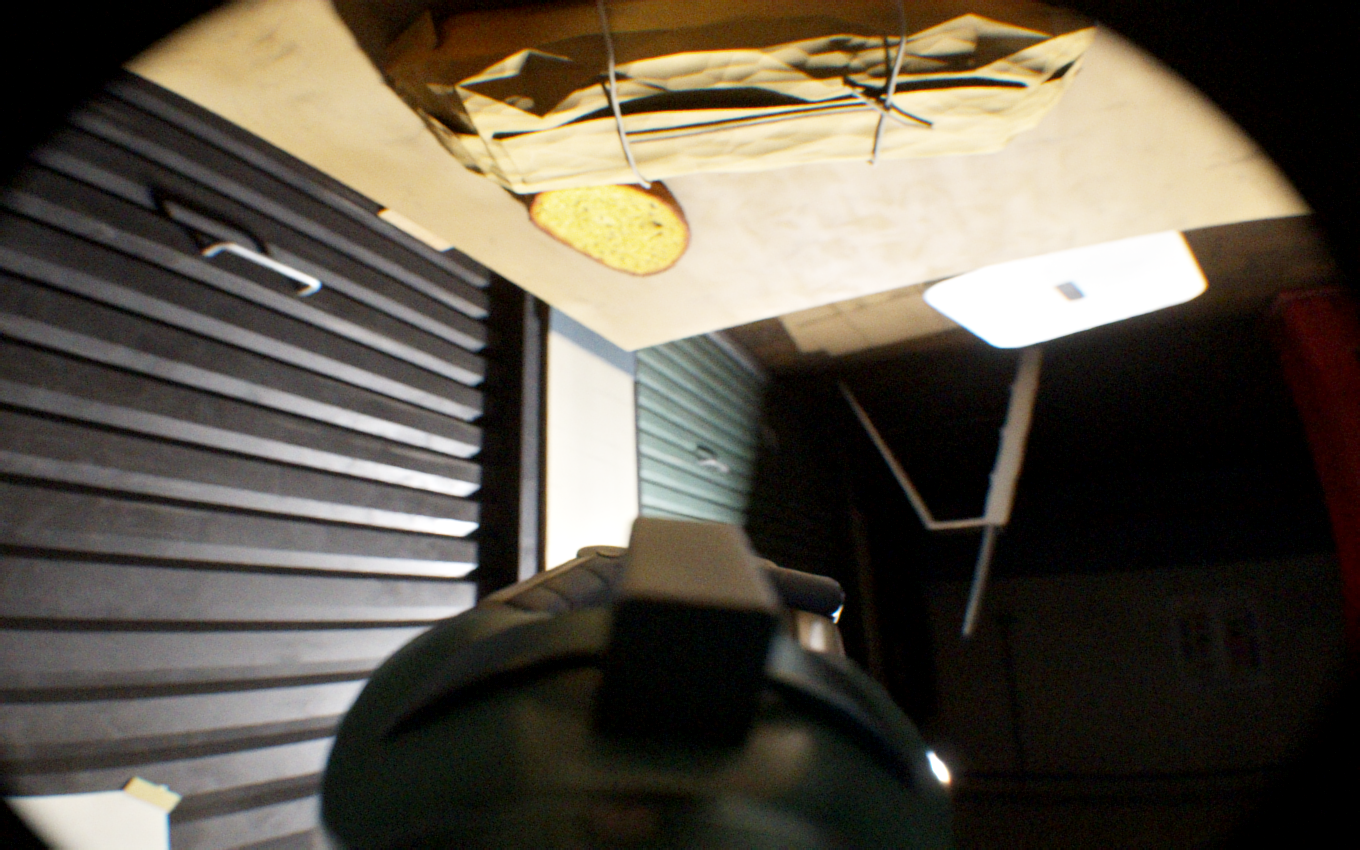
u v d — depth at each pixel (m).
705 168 0.331
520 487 0.982
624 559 0.063
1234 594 4.105
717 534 0.075
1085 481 4.670
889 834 0.056
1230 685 3.966
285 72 0.305
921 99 0.269
